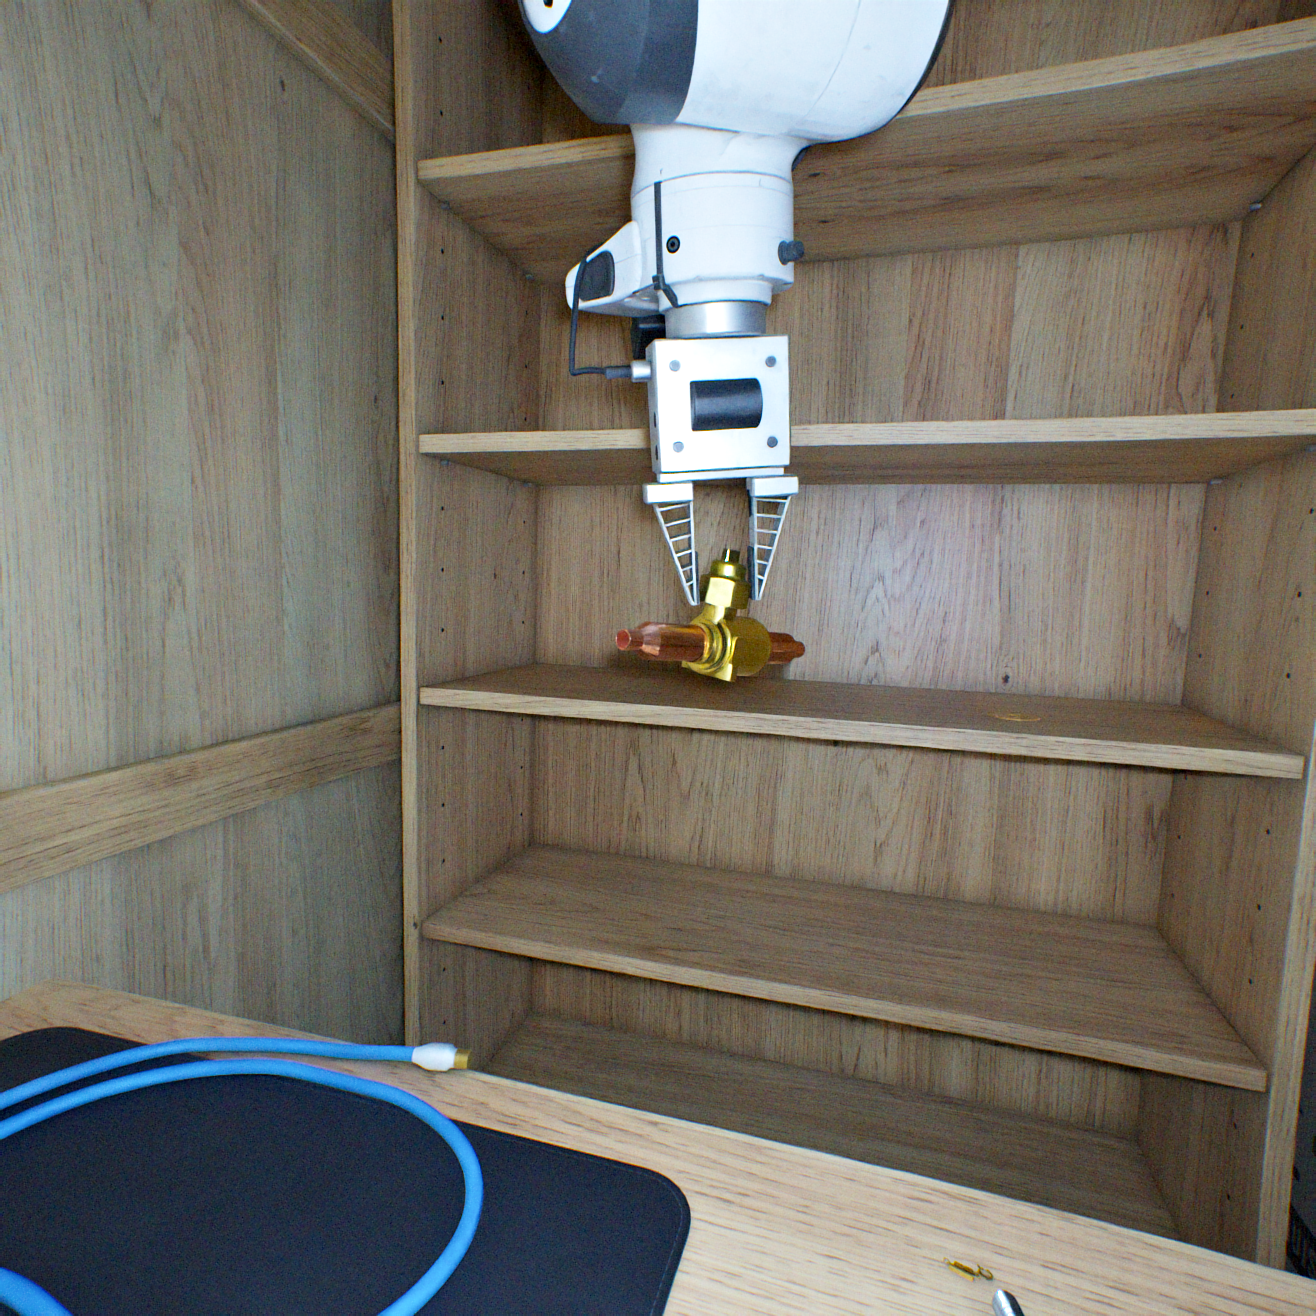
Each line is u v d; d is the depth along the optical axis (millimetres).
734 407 437
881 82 335
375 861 1024
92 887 660
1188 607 851
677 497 467
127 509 667
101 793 640
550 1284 315
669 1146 396
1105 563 869
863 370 920
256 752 793
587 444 739
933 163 700
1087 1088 934
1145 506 852
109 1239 333
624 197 778
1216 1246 712
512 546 996
